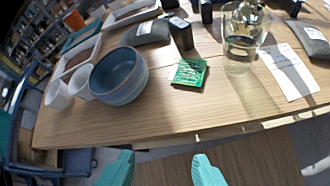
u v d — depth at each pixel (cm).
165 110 23.6
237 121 20.6
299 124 98.1
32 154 117.1
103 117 25.6
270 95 21.2
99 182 6.0
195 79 24.1
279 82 21.7
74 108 28.7
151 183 34.0
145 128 22.9
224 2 35.7
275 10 31.5
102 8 45.6
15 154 55.7
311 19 28.4
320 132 90.0
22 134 109.3
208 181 7.9
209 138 81.5
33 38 122.0
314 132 91.7
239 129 80.2
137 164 36.8
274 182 28.4
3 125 30.0
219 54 26.7
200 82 23.7
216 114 21.7
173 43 30.6
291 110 19.4
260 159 31.6
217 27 30.6
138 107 24.9
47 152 111.7
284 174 28.5
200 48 28.3
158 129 22.4
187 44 26.5
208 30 30.6
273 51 24.7
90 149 107.0
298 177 27.1
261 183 29.1
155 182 34.0
